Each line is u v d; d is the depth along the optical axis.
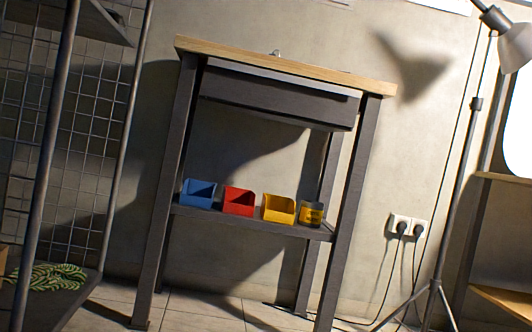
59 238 1.899
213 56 1.443
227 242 1.974
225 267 1.982
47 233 1.892
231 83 1.468
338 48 1.959
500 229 2.102
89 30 1.284
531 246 2.125
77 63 1.852
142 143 1.904
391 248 2.054
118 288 1.819
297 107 1.497
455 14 2.001
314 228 1.612
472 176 2.068
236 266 1.986
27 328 1.025
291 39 1.935
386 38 1.977
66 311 1.149
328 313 1.562
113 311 1.598
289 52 1.938
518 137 2.013
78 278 1.346
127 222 1.923
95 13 1.042
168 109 1.904
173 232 1.946
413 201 2.048
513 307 1.745
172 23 1.879
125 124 1.456
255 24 1.914
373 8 1.961
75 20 0.791
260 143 1.955
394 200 2.038
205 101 1.534
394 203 2.039
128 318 1.567
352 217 1.544
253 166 1.960
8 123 1.842
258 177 1.966
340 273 1.555
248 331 1.663
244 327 1.692
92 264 1.917
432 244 2.073
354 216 1.545
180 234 1.950
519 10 2.030
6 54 1.821
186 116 1.461
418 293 1.654
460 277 2.015
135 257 1.938
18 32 1.820
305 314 1.925
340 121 1.515
